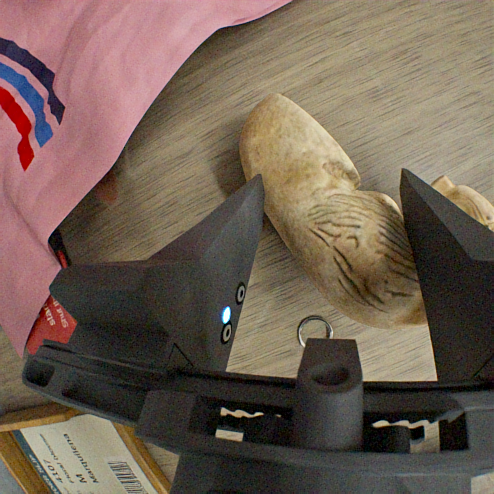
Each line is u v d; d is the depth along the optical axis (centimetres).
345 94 16.8
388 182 16.7
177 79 18.9
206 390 5.5
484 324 5.8
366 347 17.7
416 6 15.2
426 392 5.6
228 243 9.7
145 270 6.1
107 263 7.1
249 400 5.2
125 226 20.4
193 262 7.9
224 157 18.6
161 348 6.8
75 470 22.4
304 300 18.3
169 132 19.3
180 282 7.4
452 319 7.4
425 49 15.4
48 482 23.7
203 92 18.6
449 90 15.4
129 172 20.1
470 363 6.3
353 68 16.6
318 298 18.1
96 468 21.7
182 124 19.0
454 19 14.7
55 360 8.0
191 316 8.0
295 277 18.3
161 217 19.8
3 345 24.6
